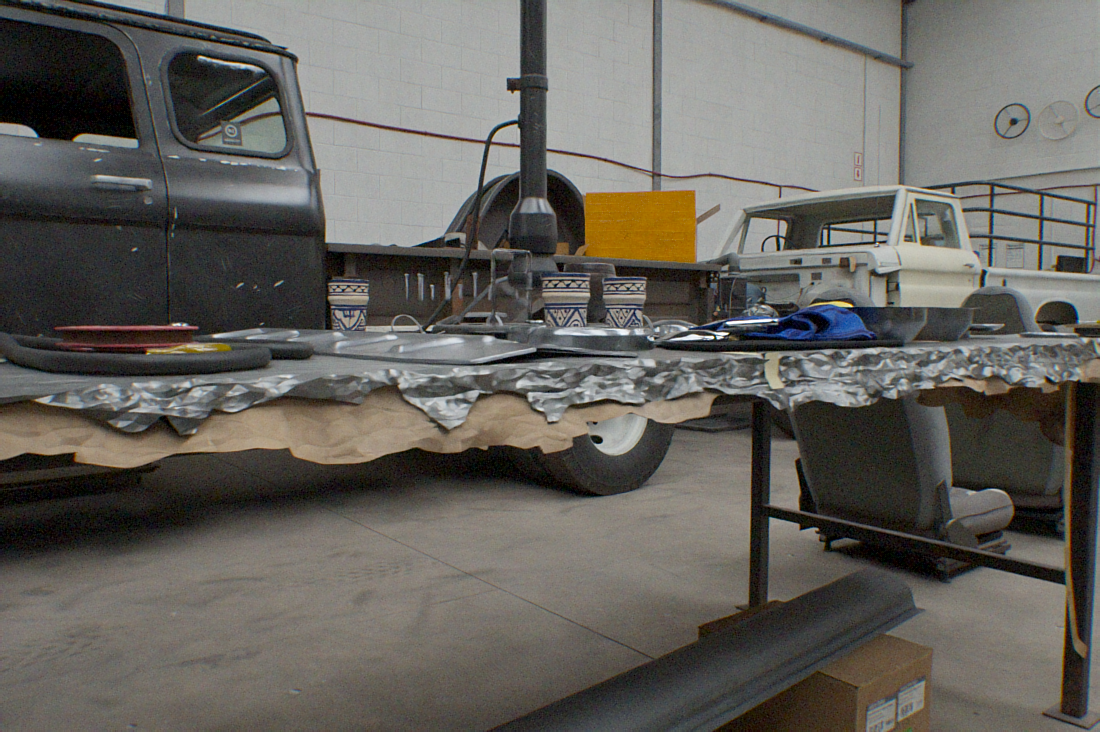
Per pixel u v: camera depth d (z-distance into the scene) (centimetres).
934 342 145.5
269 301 298.6
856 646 159.7
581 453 382.3
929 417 250.8
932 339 150.6
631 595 255.9
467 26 748.7
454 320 169.6
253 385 62.4
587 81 834.3
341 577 272.8
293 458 497.1
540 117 166.4
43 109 405.1
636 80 873.4
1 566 281.8
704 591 259.5
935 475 256.4
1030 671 199.6
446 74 738.3
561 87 815.1
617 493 399.7
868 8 1119.1
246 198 290.0
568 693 189.4
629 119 870.1
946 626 229.2
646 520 349.1
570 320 131.0
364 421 67.6
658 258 473.2
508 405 75.9
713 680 134.5
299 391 64.2
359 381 67.3
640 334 111.2
